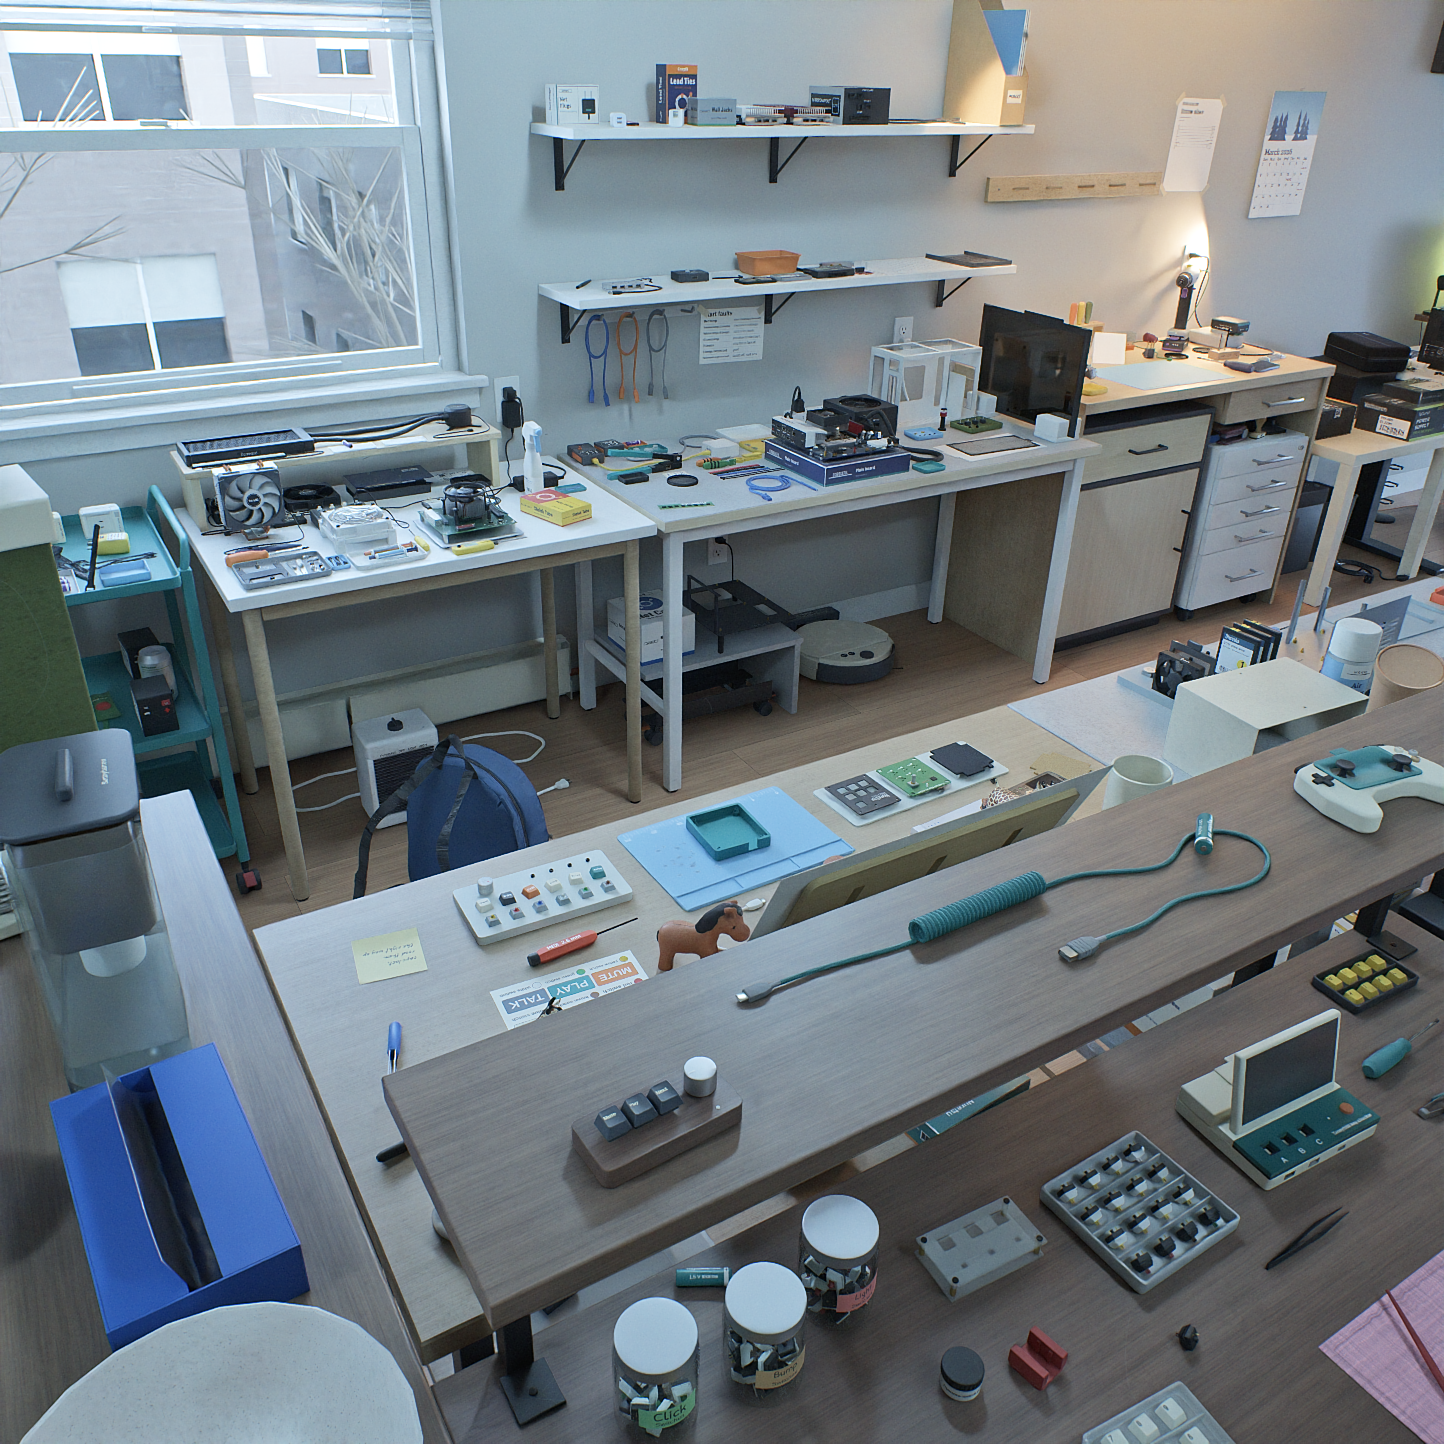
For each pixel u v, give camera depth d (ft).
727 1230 5.694
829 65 10.683
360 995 4.456
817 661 12.262
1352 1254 3.648
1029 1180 3.866
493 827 8.290
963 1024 2.879
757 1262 3.584
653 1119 2.515
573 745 11.189
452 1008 4.406
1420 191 15.583
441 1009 4.401
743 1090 2.681
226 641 9.654
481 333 10.110
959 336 12.721
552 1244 2.325
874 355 11.522
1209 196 13.710
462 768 8.187
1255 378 12.515
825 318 11.778
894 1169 3.894
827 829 5.460
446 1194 2.421
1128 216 13.216
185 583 7.997
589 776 10.719
